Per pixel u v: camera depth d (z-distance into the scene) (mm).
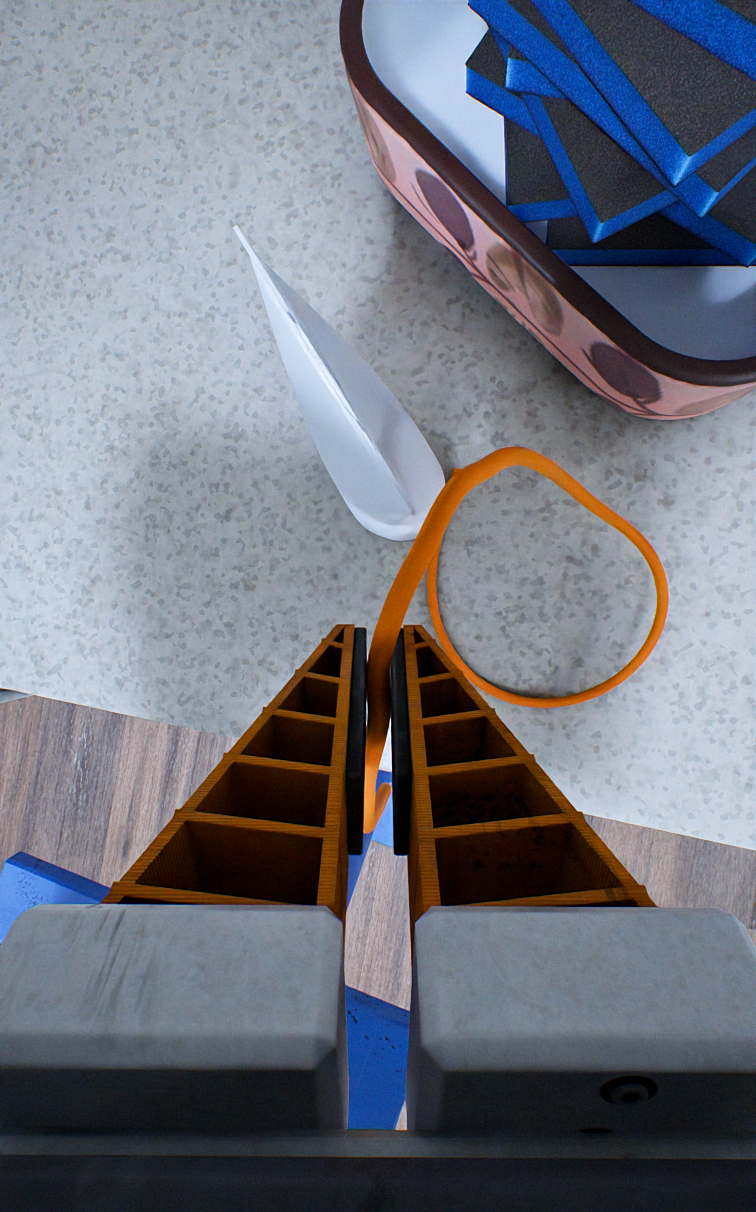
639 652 235
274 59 277
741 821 246
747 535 248
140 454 281
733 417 249
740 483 249
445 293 265
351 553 268
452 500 102
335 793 69
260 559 273
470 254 229
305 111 274
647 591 252
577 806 255
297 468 272
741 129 163
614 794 253
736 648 248
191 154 281
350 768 77
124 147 285
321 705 91
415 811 69
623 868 60
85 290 286
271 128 276
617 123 179
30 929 50
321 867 60
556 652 257
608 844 1131
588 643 255
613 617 254
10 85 293
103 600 282
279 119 276
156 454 280
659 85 159
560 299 197
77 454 285
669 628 251
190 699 276
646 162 181
